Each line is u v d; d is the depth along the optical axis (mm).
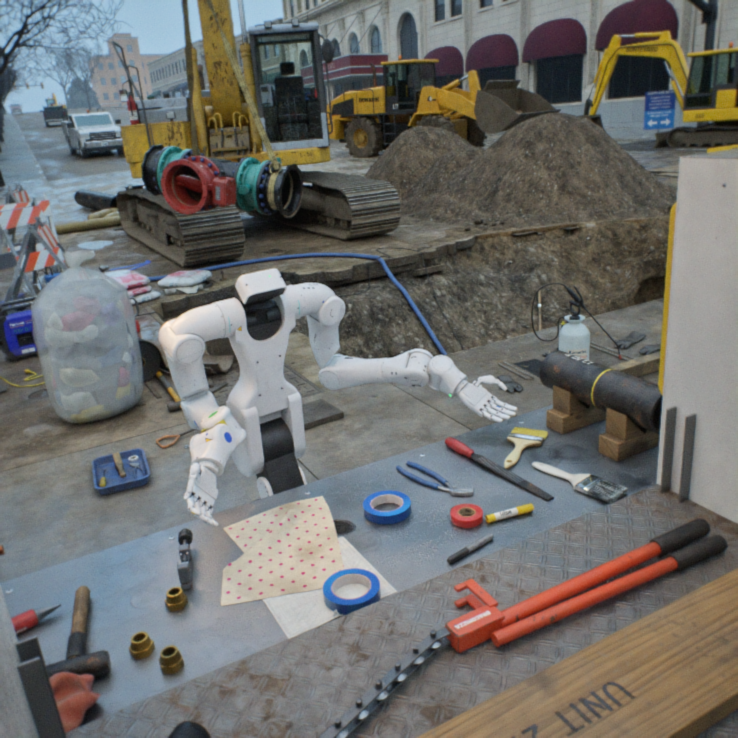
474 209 11256
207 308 1899
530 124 11664
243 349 1975
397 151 13826
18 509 3501
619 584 1270
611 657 1095
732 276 1349
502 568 1386
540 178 10898
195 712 1104
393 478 1882
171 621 1404
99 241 12187
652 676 1053
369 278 8655
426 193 12520
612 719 986
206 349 5779
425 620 1262
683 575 1323
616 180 10802
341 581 1459
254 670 1179
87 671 1252
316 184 11211
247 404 2046
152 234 11986
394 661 1174
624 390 1864
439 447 2032
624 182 10846
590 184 10710
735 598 1198
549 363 2107
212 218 8906
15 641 986
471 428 3974
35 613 1416
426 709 1075
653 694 1021
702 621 1153
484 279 9330
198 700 1127
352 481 1884
